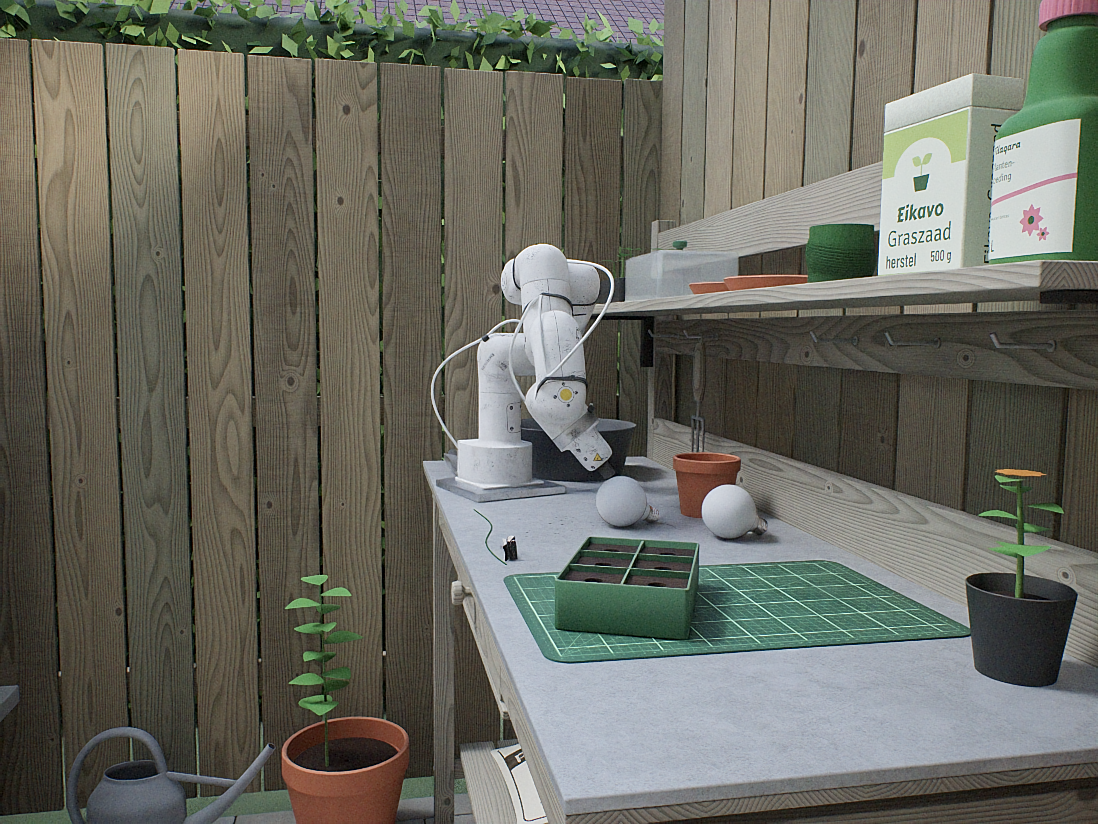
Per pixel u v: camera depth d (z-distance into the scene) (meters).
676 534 1.347
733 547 1.270
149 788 1.945
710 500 1.304
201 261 2.045
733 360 1.802
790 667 0.819
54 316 1.995
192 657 2.127
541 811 1.719
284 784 2.199
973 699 0.752
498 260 2.179
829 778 0.624
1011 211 0.755
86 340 2.012
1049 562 0.884
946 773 0.643
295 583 2.157
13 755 2.067
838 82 1.392
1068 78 0.718
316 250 2.743
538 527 1.386
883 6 1.270
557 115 2.174
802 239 1.380
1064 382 0.865
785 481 1.441
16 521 2.020
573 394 1.330
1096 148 0.698
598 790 0.598
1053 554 0.879
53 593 2.053
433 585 2.070
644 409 2.290
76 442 2.029
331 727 2.131
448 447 2.199
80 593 2.062
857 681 0.788
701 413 1.977
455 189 2.142
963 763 0.645
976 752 0.657
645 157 2.227
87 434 2.032
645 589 0.882
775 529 1.387
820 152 1.449
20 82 1.937
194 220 2.033
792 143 1.544
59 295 1.993
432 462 2.046
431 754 2.266
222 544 2.114
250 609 2.142
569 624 0.902
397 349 2.151
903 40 1.224
